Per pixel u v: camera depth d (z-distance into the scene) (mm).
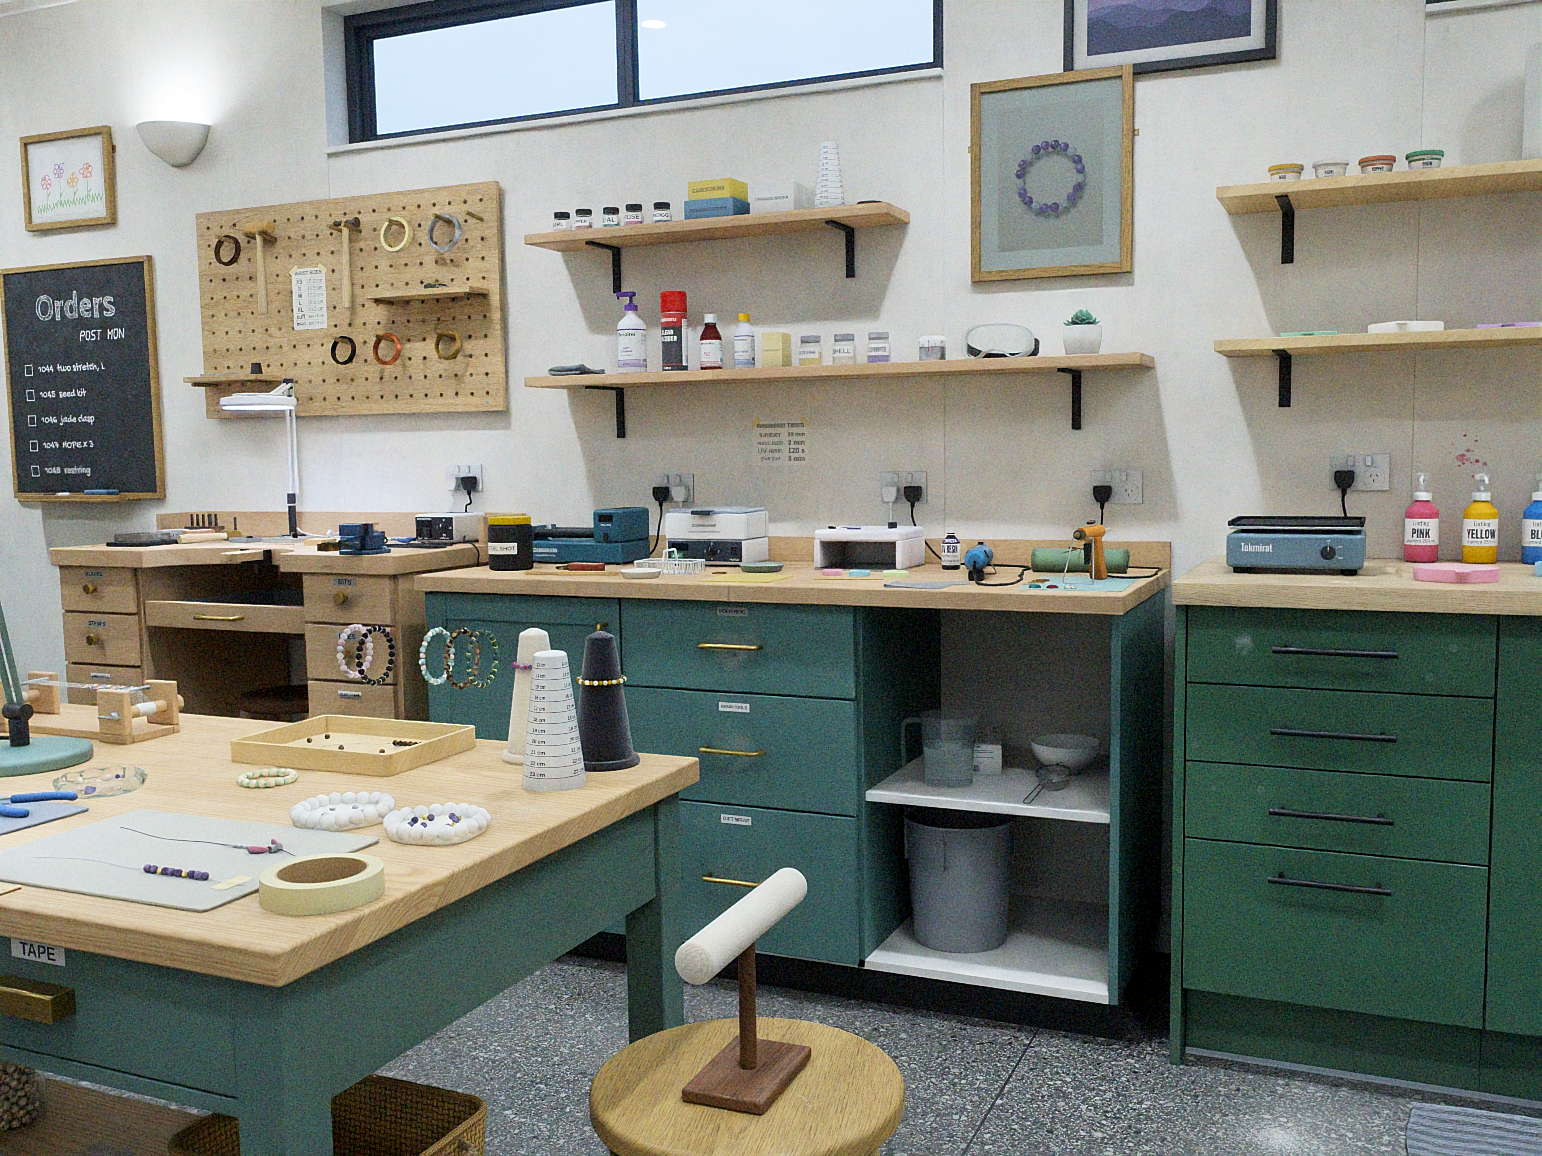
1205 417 3014
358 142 3968
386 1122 1729
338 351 3912
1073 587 2650
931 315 3240
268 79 3963
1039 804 2707
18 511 4549
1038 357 2958
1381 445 2877
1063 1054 2642
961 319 3212
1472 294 2784
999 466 3208
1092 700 3142
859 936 2849
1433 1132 2307
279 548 3589
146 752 1882
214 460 4182
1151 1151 2276
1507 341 2623
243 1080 1177
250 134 4009
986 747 2946
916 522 3302
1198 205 2978
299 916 1204
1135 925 2812
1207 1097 2460
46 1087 2083
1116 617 2576
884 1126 1365
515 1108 2458
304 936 1154
